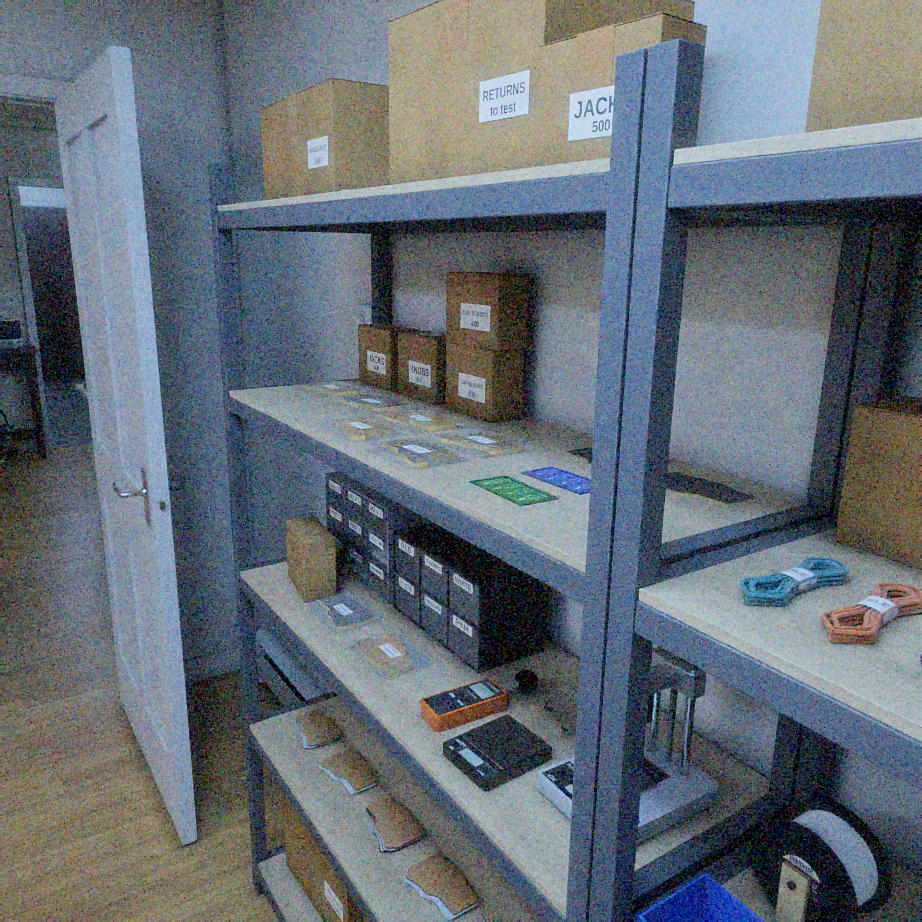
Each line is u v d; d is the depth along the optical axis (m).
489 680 1.298
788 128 0.972
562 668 1.394
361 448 1.212
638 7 0.917
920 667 0.591
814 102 0.575
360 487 1.724
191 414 2.775
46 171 5.942
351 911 1.701
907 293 0.868
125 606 2.572
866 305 0.878
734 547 0.829
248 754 1.918
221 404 2.827
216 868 2.107
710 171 0.595
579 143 0.807
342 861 1.476
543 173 0.755
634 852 0.811
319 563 1.626
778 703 0.607
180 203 2.602
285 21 2.153
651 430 0.684
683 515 0.924
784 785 1.055
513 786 1.085
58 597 3.705
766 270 1.022
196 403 2.776
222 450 2.866
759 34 0.988
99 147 1.957
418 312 1.767
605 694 0.773
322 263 2.160
